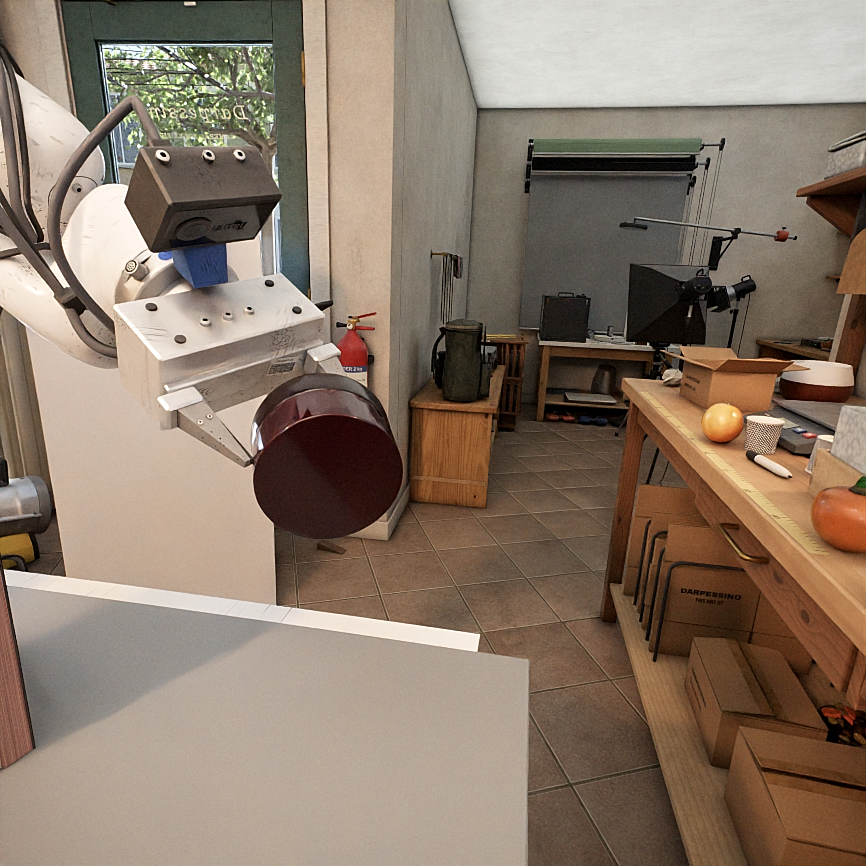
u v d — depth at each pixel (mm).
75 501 1708
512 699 478
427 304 3181
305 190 2216
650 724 1363
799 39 3416
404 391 2723
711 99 4512
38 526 2242
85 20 2176
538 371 5382
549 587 2236
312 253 2259
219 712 452
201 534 1841
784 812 945
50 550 2373
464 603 2104
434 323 3500
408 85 2292
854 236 1482
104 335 375
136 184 290
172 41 2159
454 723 450
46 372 1591
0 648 382
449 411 2864
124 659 509
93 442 1675
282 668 503
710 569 1520
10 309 370
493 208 5134
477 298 5373
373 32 2029
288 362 366
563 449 4088
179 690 474
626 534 1922
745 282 4683
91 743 420
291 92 2128
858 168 1337
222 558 1884
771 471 946
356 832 361
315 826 364
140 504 1762
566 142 4614
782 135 4651
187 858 342
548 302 4578
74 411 1638
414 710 461
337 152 2156
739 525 952
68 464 1673
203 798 380
